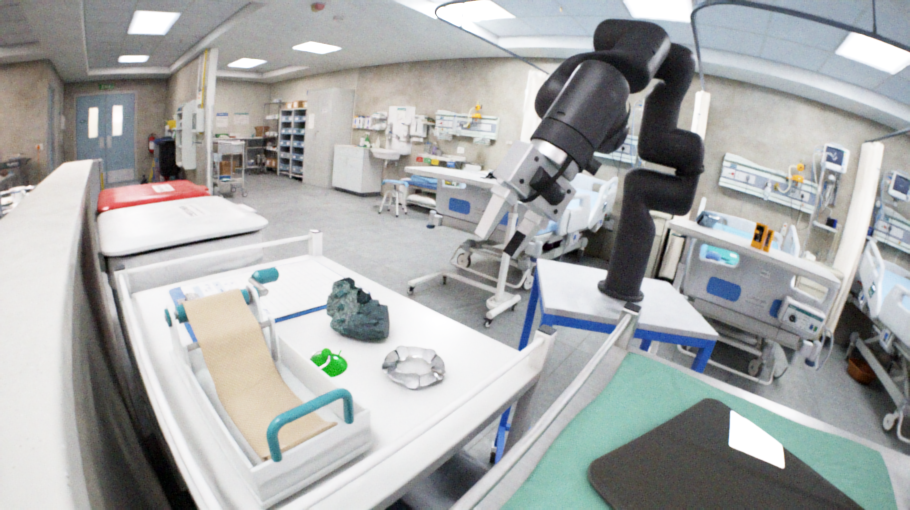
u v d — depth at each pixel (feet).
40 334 0.519
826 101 7.310
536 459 0.902
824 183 7.973
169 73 19.248
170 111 20.806
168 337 1.459
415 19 10.886
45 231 1.106
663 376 1.311
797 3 4.226
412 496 1.696
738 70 8.503
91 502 0.537
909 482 0.557
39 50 7.893
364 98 21.053
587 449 0.937
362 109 21.349
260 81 26.977
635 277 2.687
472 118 16.486
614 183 12.290
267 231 12.612
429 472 1.107
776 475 0.756
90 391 1.131
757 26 6.033
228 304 1.295
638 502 0.731
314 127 22.168
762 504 0.668
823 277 3.498
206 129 15.303
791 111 8.429
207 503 0.649
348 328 1.670
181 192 3.829
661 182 2.414
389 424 1.234
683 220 5.834
